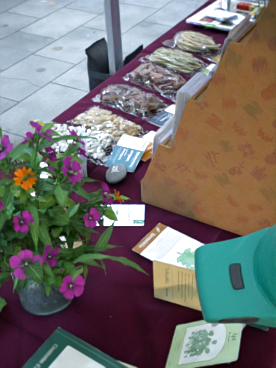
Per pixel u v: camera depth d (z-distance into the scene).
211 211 1.082
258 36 0.815
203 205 1.084
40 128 0.776
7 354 0.875
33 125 0.760
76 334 0.900
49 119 2.968
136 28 4.025
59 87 3.284
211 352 0.803
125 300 0.954
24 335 0.903
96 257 0.780
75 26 4.115
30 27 4.135
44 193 0.802
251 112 0.898
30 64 3.578
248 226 1.051
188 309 0.932
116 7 2.542
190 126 0.984
